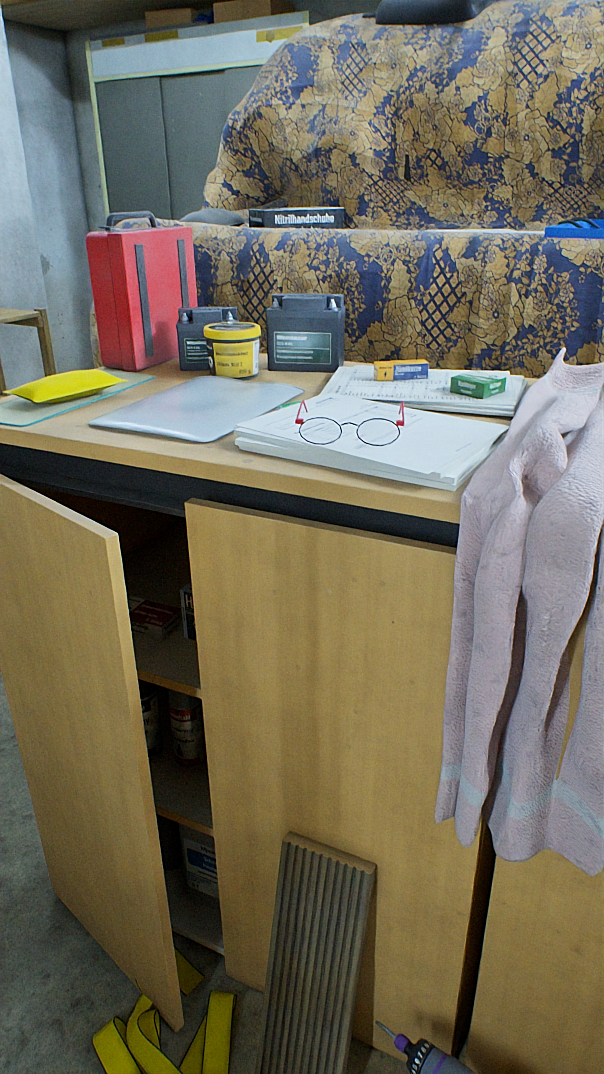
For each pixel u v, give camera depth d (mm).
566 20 1682
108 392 1212
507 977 1049
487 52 1743
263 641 993
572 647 794
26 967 1418
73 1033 1306
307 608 936
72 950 1449
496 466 863
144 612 1290
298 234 1726
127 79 3884
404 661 902
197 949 1447
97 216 4767
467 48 1770
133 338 1328
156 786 1364
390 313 1621
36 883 1589
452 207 1951
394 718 946
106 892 1302
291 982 1133
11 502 1019
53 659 1106
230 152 2142
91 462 1077
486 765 820
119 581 895
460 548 780
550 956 995
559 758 858
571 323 1437
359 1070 1247
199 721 1370
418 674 900
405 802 998
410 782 979
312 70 1985
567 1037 1044
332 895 1083
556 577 723
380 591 875
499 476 837
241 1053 1273
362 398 1115
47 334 3053
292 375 1318
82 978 1397
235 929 1309
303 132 1984
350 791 1036
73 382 1142
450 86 1777
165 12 3699
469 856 986
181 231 1398
